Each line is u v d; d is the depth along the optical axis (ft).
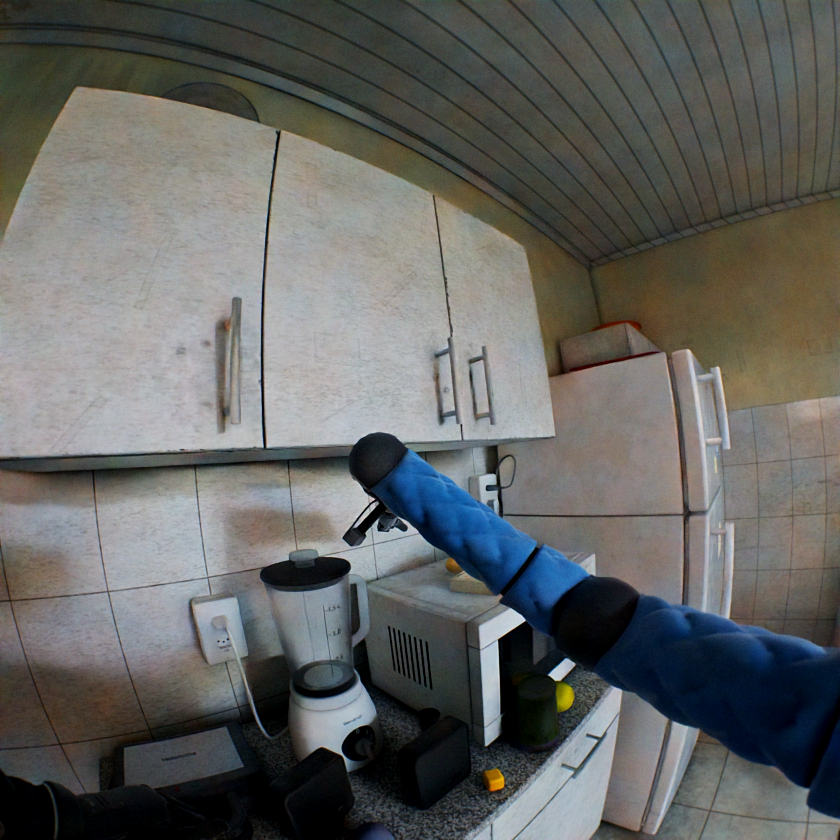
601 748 2.243
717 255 5.169
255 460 2.240
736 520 5.244
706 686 0.542
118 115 0.949
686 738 2.322
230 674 2.029
